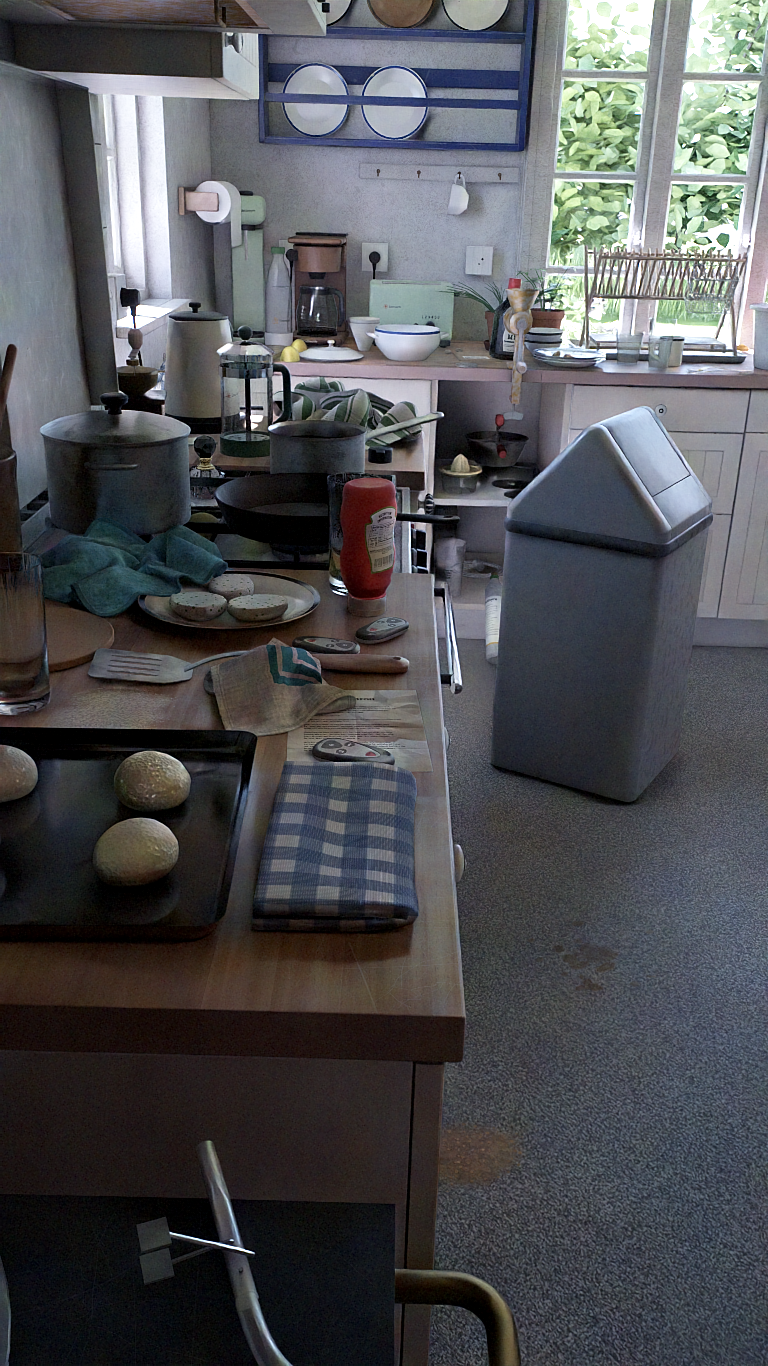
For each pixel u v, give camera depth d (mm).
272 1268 591
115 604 1366
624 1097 1853
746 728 3152
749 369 3450
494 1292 615
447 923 808
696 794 2795
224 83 1979
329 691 1107
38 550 1709
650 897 2379
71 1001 722
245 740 1039
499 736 2836
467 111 3681
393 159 3735
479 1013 2029
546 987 2101
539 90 3613
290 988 738
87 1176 770
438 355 3568
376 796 934
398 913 786
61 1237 606
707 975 2148
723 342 3985
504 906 2333
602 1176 1705
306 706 1104
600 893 2387
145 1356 547
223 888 830
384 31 3491
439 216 3797
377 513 1328
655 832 2623
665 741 2844
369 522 1327
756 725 3172
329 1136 755
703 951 2216
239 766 1013
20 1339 553
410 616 1387
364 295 3892
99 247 1958
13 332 1656
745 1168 1728
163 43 1851
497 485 3698
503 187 3762
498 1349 586
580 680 2675
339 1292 580
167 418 1656
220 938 785
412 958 770
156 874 828
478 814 2674
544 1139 1766
